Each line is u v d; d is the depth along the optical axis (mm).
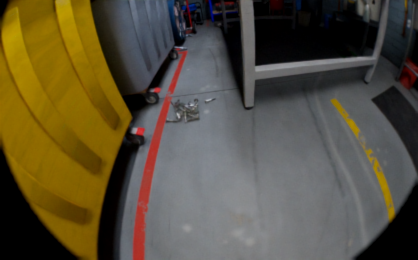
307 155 415
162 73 1130
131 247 157
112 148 350
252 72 551
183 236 237
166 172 448
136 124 677
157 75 1115
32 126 83
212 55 1279
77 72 245
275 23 2153
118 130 407
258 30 1831
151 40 769
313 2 1801
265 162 440
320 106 595
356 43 1244
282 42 1367
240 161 463
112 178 400
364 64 520
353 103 539
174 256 165
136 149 541
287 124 560
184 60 1279
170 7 1305
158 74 1132
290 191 323
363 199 157
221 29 2092
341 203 203
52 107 151
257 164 440
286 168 399
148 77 713
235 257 164
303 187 319
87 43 284
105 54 515
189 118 681
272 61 1045
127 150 534
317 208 235
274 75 561
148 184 400
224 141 548
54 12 137
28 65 83
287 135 514
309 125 524
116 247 131
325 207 224
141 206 318
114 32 464
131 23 539
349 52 1041
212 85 889
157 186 396
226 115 667
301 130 515
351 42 1277
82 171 192
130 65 578
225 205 330
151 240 206
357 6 816
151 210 310
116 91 434
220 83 895
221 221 283
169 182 412
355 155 322
